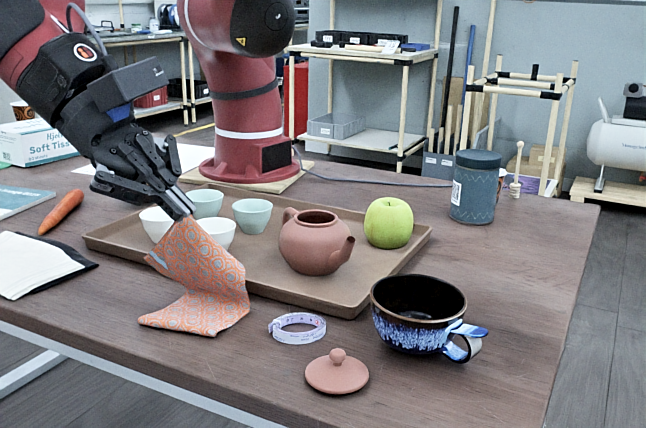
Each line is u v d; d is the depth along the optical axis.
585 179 3.556
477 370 0.639
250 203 0.987
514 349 0.679
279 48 0.984
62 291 0.772
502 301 0.784
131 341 0.670
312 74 4.214
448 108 3.590
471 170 1.006
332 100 4.208
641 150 3.144
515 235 1.000
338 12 3.990
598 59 3.400
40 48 0.635
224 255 0.707
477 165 0.999
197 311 0.729
